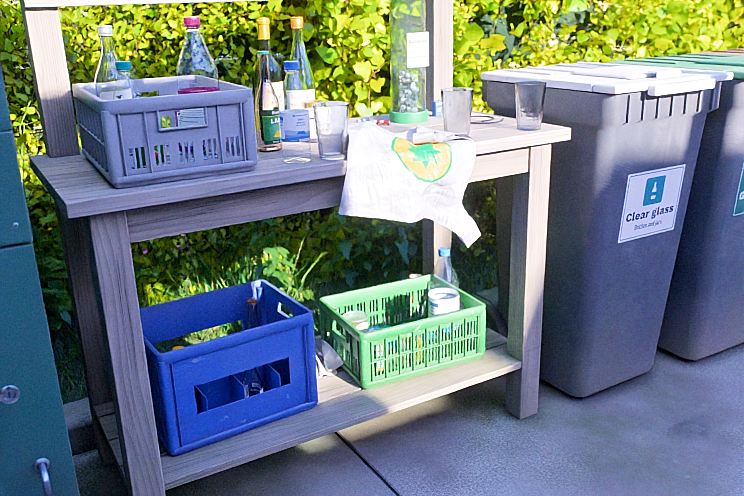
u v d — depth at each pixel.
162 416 1.704
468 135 1.779
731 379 2.375
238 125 1.506
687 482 1.885
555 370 2.298
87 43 2.758
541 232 2.020
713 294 2.366
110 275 1.446
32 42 1.659
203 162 1.492
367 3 2.654
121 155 1.412
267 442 1.774
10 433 1.179
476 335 2.110
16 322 1.138
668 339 2.513
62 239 1.839
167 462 1.708
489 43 2.713
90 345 1.912
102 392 1.963
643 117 1.914
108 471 2.001
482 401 2.290
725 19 3.568
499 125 2.002
